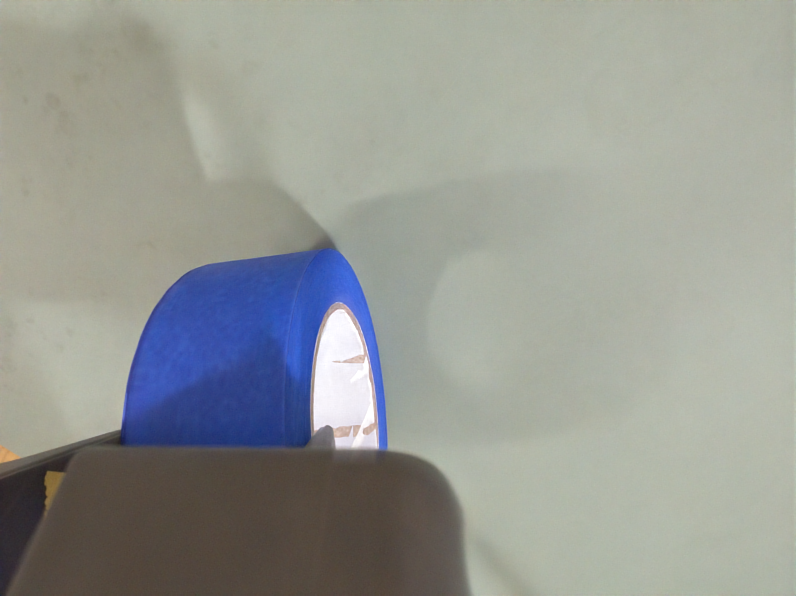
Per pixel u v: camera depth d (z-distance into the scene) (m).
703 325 0.207
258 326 0.129
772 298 0.199
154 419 0.123
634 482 0.239
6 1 0.189
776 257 0.193
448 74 0.182
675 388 0.219
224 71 0.191
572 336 0.215
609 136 0.184
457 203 0.199
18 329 0.246
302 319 0.136
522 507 0.252
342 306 0.177
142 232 0.219
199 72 0.192
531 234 0.201
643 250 0.198
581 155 0.188
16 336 0.248
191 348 0.129
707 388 0.217
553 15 0.172
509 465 0.244
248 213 0.211
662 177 0.187
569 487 0.245
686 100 0.177
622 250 0.199
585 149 0.187
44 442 0.273
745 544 0.246
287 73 0.188
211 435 0.120
